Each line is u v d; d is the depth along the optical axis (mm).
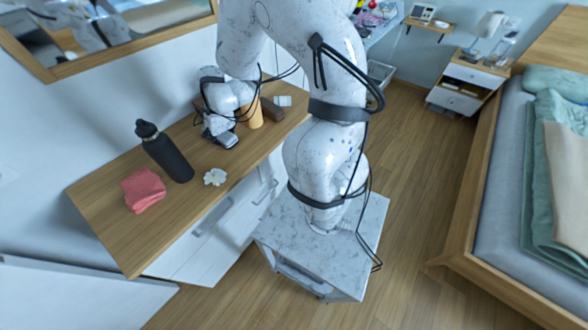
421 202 1526
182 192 663
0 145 513
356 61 237
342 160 297
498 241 892
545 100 1306
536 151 1095
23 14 441
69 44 515
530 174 1073
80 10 502
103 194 654
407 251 1309
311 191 307
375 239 592
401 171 1699
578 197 844
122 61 627
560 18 1487
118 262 534
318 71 243
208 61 858
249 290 1164
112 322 847
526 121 1374
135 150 770
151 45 649
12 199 581
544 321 890
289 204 655
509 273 883
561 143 1023
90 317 736
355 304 1132
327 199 313
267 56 1129
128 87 673
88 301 691
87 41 538
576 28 1473
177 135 822
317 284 1002
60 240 738
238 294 1152
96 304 726
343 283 522
